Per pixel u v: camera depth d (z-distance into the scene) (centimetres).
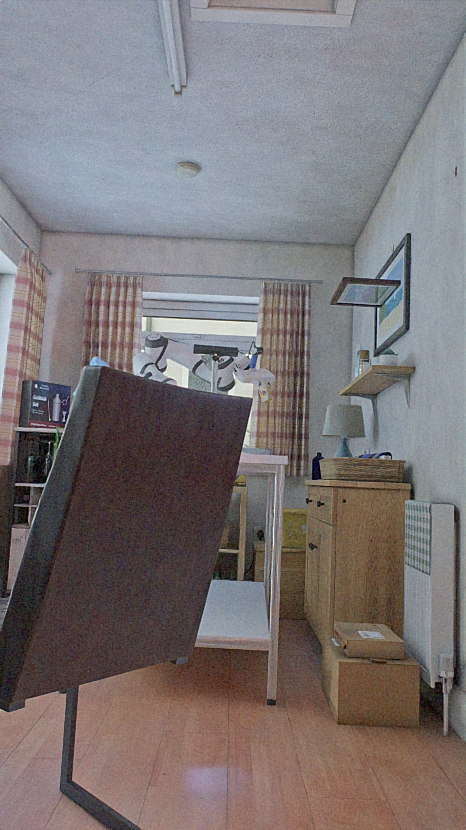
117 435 98.5
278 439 409.3
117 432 98.4
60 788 152.1
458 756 182.8
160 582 114.1
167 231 422.7
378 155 314.1
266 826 140.9
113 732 188.6
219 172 338.7
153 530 109.4
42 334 404.0
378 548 260.7
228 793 154.9
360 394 343.1
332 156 317.1
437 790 161.5
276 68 251.9
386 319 323.1
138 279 416.0
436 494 235.5
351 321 427.0
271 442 405.6
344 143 304.6
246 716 206.3
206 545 121.3
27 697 98.2
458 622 207.4
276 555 223.7
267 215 390.3
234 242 432.5
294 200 368.0
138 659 115.3
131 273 419.8
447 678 199.1
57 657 100.5
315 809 149.2
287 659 275.5
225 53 244.5
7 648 97.7
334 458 266.0
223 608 267.9
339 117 283.3
